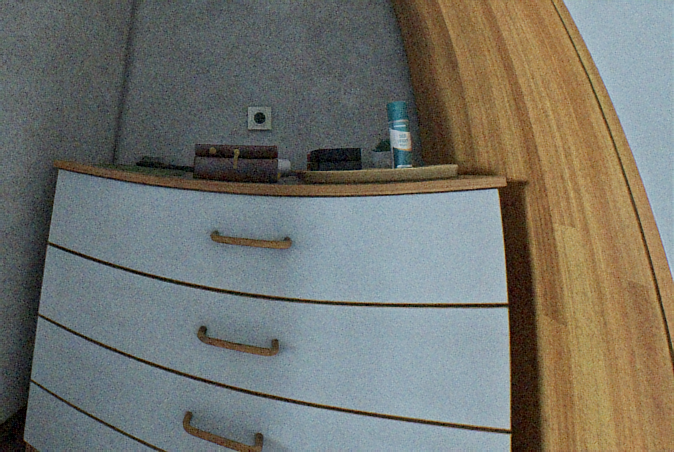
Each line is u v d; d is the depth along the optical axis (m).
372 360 0.238
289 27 0.966
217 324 0.368
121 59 1.176
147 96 1.111
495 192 0.253
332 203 0.382
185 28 1.159
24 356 0.520
